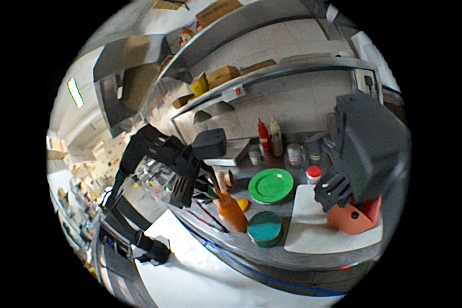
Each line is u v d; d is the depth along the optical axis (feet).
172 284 0.687
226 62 1.954
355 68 0.368
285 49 1.257
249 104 2.364
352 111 0.175
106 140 15.790
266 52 1.469
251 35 1.322
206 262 1.031
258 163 2.044
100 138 11.722
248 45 1.508
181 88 2.949
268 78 1.730
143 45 1.420
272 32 1.109
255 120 2.529
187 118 3.619
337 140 0.355
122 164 0.544
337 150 0.398
